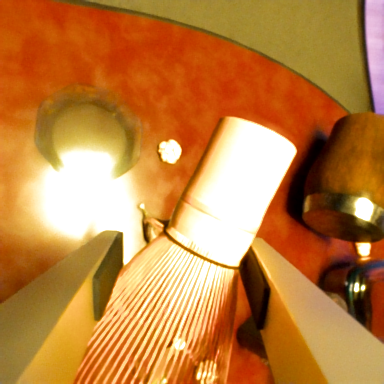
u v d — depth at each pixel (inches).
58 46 13.10
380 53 58.42
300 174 18.51
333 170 15.03
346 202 14.12
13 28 12.44
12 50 12.32
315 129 19.48
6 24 12.35
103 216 13.20
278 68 18.62
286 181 17.97
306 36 50.53
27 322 2.24
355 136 15.70
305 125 19.12
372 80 56.83
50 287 2.73
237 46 17.40
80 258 3.33
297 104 19.01
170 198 14.65
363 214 13.80
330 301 2.78
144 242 13.87
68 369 2.55
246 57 17.60
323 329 2.37
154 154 14.52
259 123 17.52
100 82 13.74
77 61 13.39
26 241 11.84
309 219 16.65
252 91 17.54
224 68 16.83
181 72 15.62
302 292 2.91
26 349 1.99
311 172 16.58
